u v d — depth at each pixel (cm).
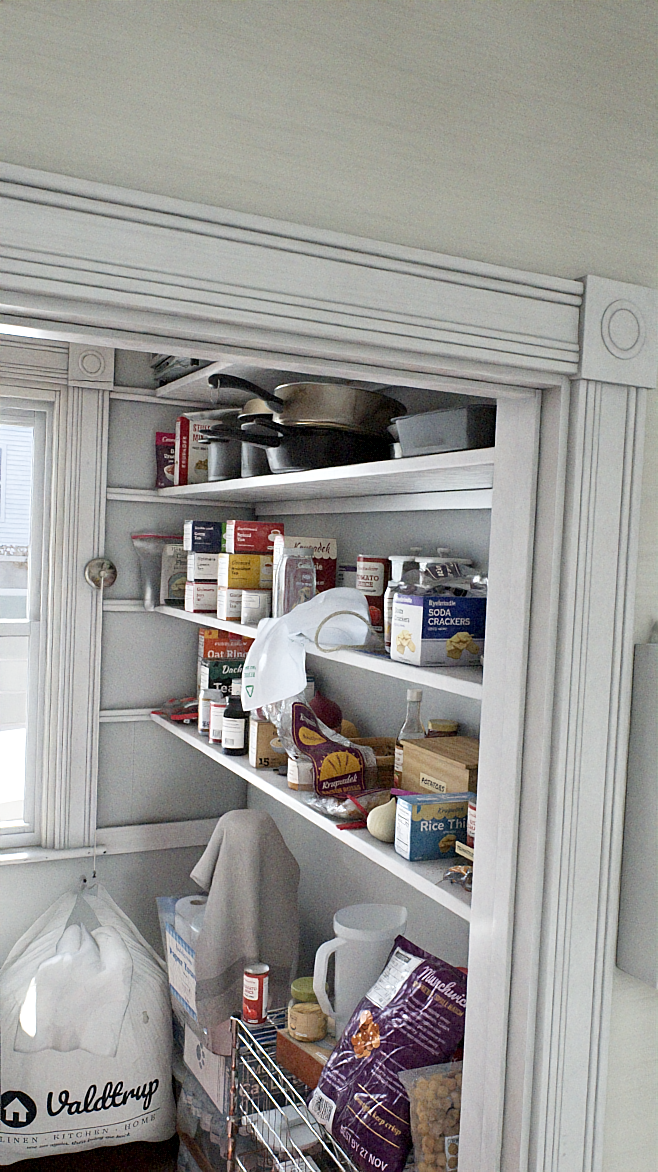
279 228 105.1
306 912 270.5
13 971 264.7
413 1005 169.4
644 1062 140.3
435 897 151.0
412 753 190.7
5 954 281.3
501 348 119.3
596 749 130.6
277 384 258.2
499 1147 134.2
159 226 100.0
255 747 225.2
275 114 106.3
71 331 101.9
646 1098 140.9
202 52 102.3
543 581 128.7
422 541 219.4
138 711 293.2
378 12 111.1
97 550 284.2
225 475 242.0
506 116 119.8
